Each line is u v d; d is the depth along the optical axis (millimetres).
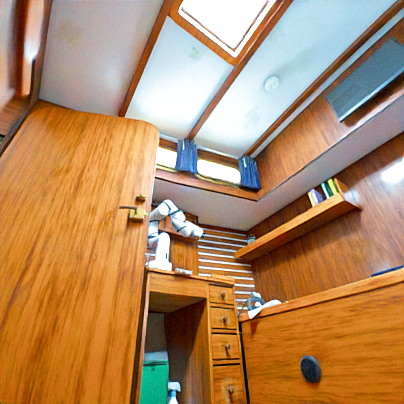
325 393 862
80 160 1308
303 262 1745
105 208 1170
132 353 851
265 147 2070
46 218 1072
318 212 1555
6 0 228
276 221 2098
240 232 2374
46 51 1358
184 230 1625
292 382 979
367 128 1399
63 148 1331
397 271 786
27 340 802
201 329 1243
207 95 1663
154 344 1497
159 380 1080
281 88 1660
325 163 1635
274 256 1998
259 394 1093
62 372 775
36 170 1207
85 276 967
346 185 1637
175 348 1403
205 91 1639
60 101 1588
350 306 882
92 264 1001
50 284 920
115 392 776
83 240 1052
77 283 945
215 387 1065
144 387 1032
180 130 1865
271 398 1036
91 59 1417
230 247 2222
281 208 2089
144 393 1020
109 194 1223
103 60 1428
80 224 1092
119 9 1241
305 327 1005
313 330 972
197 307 1336
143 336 1000
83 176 1251
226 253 2167
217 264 2065
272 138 2009
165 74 1526
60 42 1332
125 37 1345
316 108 1694
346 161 1628
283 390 1001
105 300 932
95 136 1441
